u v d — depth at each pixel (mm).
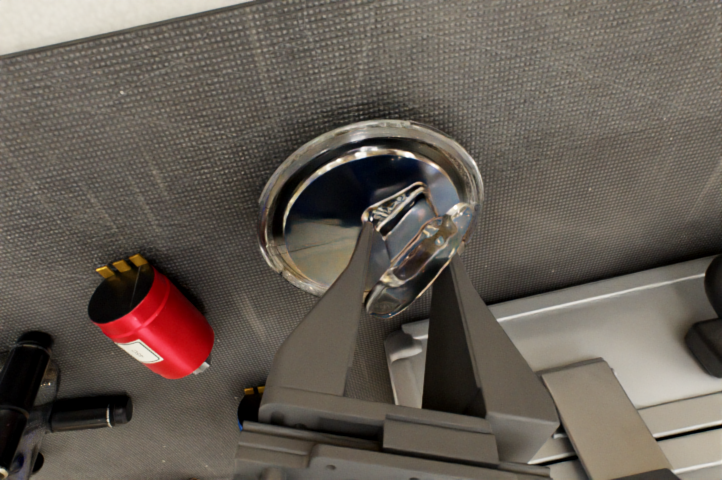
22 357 223
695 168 224
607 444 198
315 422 116
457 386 141
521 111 187
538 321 260
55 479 360
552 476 203
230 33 149
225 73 159
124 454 348
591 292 265
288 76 163
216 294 237
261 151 182
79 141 168
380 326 278
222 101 166
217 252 217
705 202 243
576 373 221
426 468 106
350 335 133
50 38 146
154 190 188
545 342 250
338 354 127
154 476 384
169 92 160
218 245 214
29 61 146
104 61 150
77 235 198
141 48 149
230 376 293
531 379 130
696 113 201
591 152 208
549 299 266
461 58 167
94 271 214
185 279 226
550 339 251
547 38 167
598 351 242
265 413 116
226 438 353
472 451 112
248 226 208
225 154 181
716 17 171
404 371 250
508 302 270
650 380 227
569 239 248
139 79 156
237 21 147
